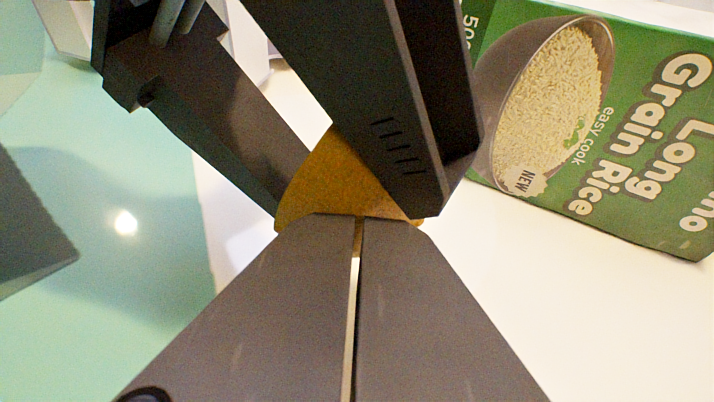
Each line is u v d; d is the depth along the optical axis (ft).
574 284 0.656
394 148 0.265
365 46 0.219
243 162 0.437
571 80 0.618
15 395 0.466
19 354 0.500
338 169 0.304
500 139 0.738
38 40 1.116
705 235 0.663
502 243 0.709
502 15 0.612
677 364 0.569
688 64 0.536
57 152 0.781
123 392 0.167
